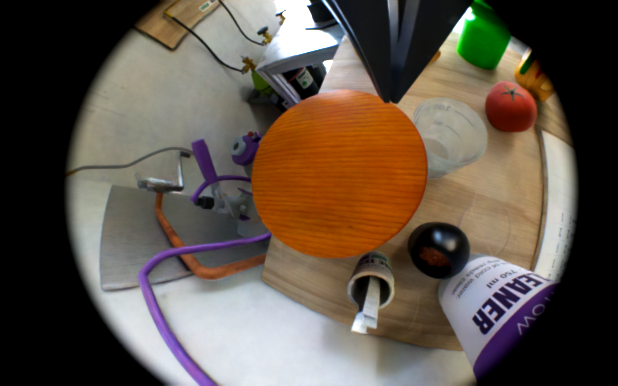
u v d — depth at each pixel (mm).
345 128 83
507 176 104
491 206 110
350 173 78
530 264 73
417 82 157
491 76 111
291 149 94
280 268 192
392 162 71
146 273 84
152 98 301
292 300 181
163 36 201
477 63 114
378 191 72
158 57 243
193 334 75
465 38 97
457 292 82
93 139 156
